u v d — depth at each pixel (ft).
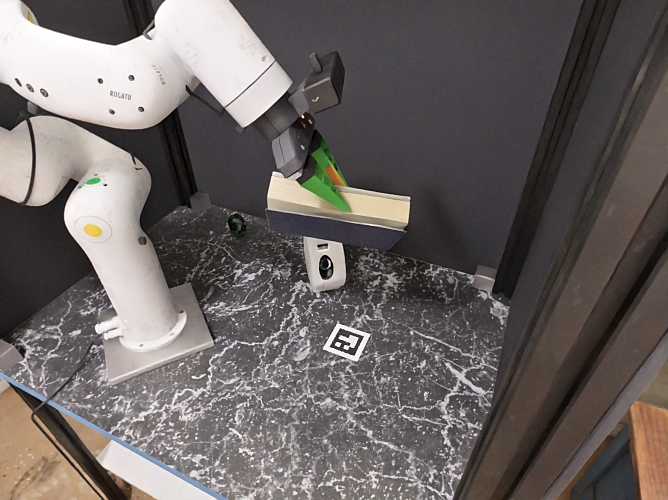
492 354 2.494
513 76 2.180
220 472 2.003
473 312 2.752
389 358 2.487
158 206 3.581
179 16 1.281
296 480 1.968
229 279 3.046
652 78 0.394
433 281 2.986
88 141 2.167
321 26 2.457
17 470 4.296
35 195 1.883
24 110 2.431
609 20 1.786
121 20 2.832
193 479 1.981
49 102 1.288
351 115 2.705
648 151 0.419
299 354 2.522
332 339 2.604
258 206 3.569
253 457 2.054
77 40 1.209
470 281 2.978
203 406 2.271
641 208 0.452
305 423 2.184
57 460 4.367
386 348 2.543
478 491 0.933
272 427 2.171
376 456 2.046
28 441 4.530
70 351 2.574
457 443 2.087
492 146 2.434
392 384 2.351
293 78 2.730
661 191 0.439
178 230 3.526
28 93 1.297
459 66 2.263
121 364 2.434
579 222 0.571
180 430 2.169
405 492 1.918
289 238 3.409
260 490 1.937
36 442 4.520
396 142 2.679
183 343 2.543
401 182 2.833
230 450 2.083
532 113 2.243
